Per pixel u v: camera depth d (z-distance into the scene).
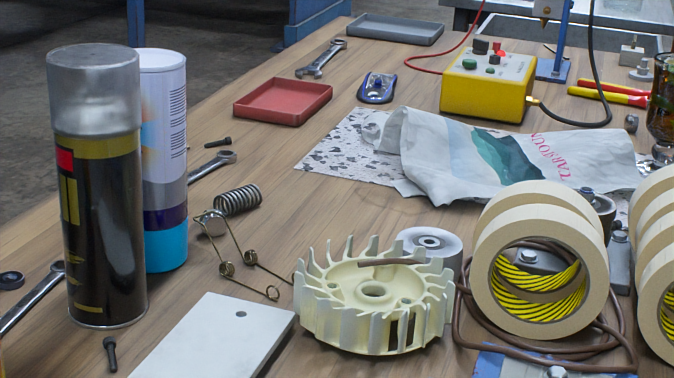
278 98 1.237
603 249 0.671
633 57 1.532
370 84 1.296
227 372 0.605
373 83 1.302
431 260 0.721
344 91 1.297
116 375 0.625
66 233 0.651
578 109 1.286
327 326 0.655
